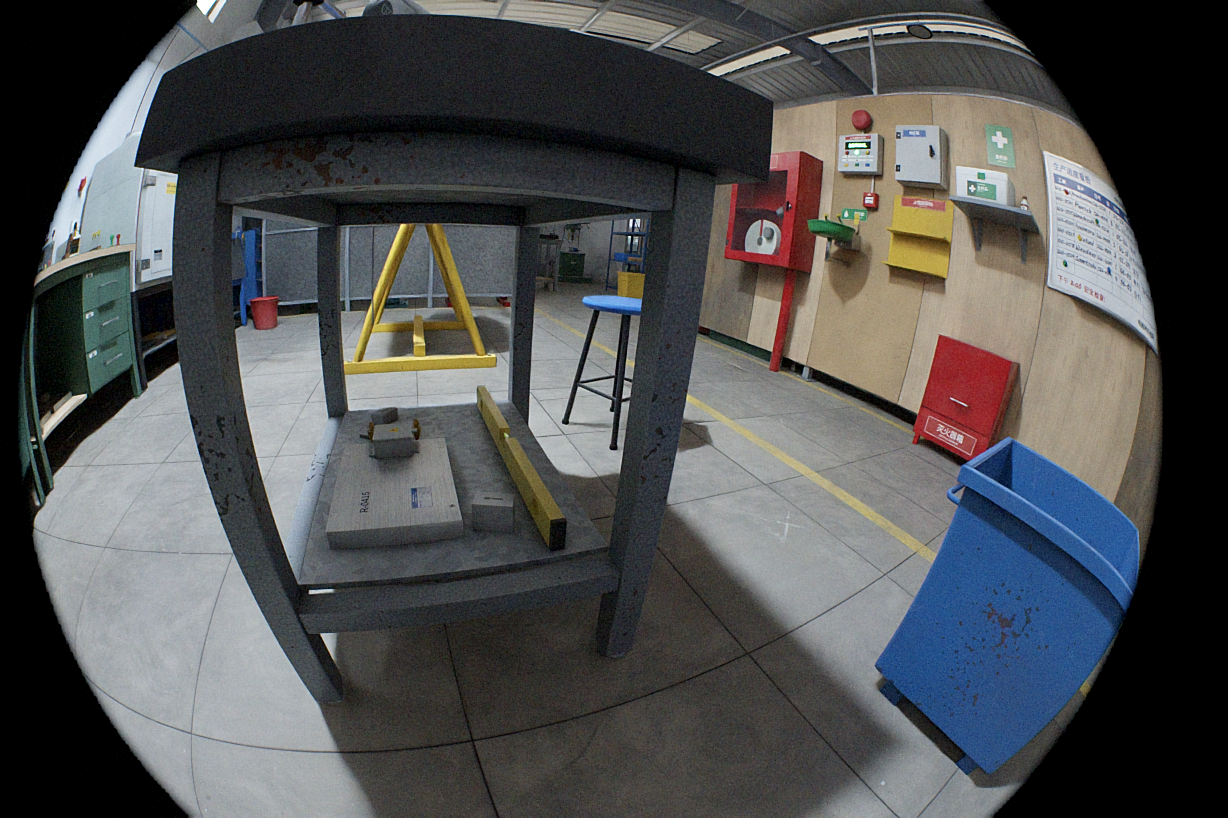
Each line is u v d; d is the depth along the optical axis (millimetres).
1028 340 1216
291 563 483
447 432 915
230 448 311
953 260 1553
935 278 1680
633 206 413
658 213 428
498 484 739
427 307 4057
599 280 9281
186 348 262
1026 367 1244
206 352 273
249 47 155
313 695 452
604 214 559
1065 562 253
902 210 1771
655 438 499
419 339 2215
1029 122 783
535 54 257
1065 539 255
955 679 390
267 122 199
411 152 293
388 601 465
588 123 298
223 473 314
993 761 237
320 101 212
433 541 573
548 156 339
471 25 228
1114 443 723
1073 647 189
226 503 324
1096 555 195
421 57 227
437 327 3041
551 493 730
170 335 1853
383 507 578
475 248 3995
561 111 287
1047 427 1142
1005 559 353
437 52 230
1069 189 721
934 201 1564
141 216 1100
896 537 1013
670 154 345
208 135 177
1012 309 1279
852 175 2029
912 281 1820
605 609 636
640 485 519
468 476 753
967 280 1499
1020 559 329
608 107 298
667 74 300
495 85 259
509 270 4218
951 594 433
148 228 1192
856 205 2062
